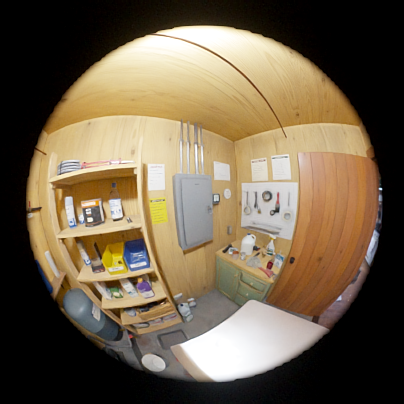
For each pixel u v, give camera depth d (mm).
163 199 798
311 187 549
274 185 932
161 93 371
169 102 486
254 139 1025
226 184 1247
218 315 825
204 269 1165
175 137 789
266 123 712
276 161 874
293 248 707
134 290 473
